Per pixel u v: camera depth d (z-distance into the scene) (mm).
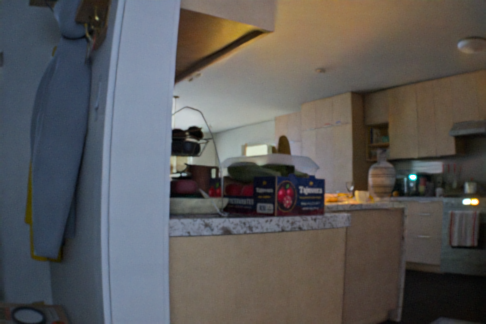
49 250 945
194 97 6260
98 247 786
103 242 765
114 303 760
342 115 5708
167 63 863
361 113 5677
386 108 5358
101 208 770
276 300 1052
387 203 2605
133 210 801
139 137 819
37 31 2228
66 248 1389
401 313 2834
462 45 3325
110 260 765
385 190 2706
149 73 838
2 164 2081
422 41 3514
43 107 1080
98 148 822
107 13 894
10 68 2124
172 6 876
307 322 1109
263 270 1035
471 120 4202
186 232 921
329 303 1161
